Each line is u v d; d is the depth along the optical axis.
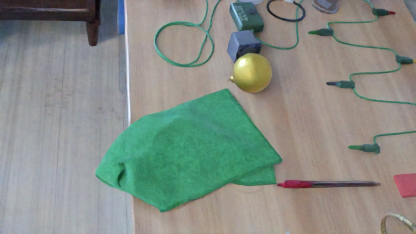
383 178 0.713
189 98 0.752
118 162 0.639
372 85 0.827
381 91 0.822
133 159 0.638
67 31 1.835
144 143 0.657
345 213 0.668
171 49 0.810
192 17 0.866
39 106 1.610
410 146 0.758
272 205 0.660
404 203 0.691
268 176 0.684
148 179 0.637
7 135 1.525
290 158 0.711
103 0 1.968
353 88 0.805
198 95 0.759
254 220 0.643
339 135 0.750
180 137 0.675
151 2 0.875
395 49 0.894
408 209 0.686
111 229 1.389
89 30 1.741
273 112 0.759
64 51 1.772
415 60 0.870
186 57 0.804
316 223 0.653
